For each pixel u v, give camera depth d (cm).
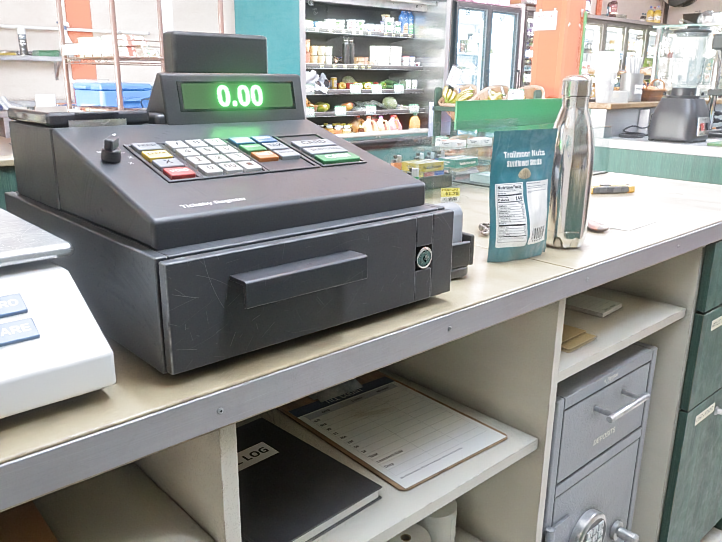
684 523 152.8
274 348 65.6
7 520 67.2
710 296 132.4
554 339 98.7
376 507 87.0
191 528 67.2
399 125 701.7
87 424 51.0
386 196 74.0
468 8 764.0
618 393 125.1
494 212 95.0
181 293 55.4
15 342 51.1
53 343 52.4
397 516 85.3
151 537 65.9
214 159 70.1
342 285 67.5
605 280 100.1
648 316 128.5
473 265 95.2
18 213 81.1
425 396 116.6
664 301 136.6
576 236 103.4
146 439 53.2
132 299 59.7
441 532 111.5
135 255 57.4
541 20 542.6
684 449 141.7
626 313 130.0
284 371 61.4
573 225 102.8
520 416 106.0
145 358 59.9
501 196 94.6
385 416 109.6
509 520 111.7
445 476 93.9
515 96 509.5
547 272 92.1
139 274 57.5
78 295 56.8
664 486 144.0
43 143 72.8
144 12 590.4
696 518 158.1
